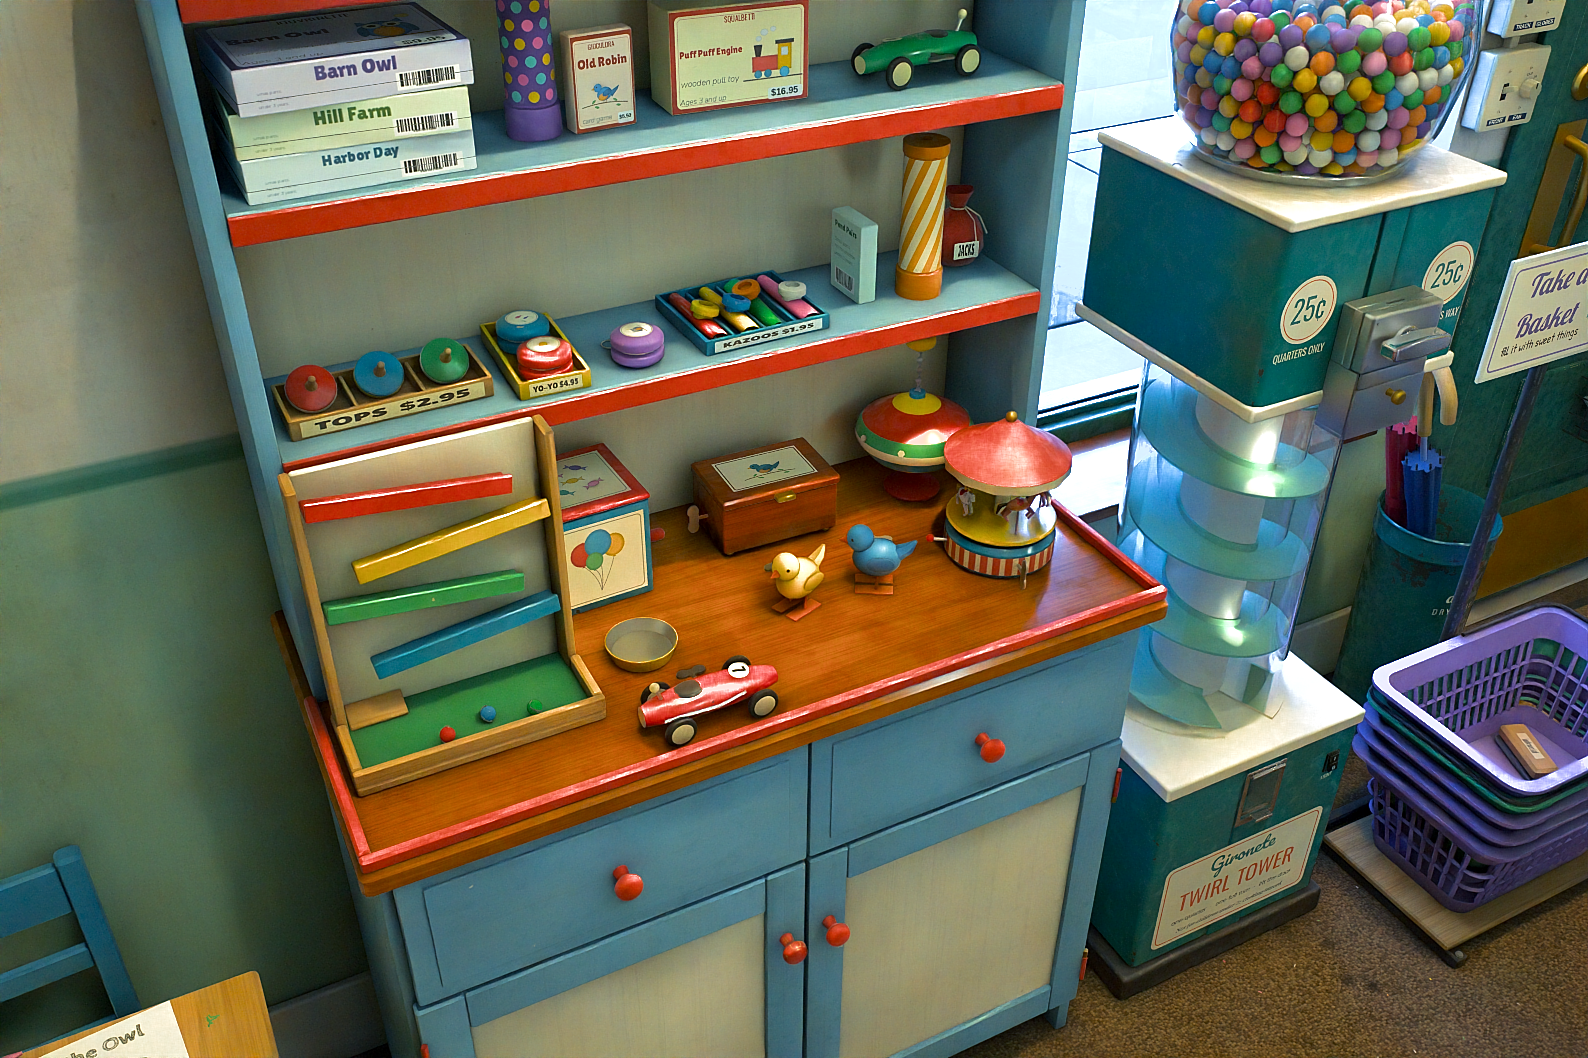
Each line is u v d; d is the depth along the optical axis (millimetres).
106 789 1636
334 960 1936
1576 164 2335
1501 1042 2055
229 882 1786
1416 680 2213
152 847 1706
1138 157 1652
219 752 1682
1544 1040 2058
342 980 1957
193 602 1568
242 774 1713
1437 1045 2050
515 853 1348
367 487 1309
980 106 1463
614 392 1431
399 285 1461
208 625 1591
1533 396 2022
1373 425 1634
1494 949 2196
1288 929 2227
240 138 1163
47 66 1243
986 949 1843
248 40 1201
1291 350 1570
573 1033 1536
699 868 1480
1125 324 1756
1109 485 2252
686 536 1721
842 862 1594
